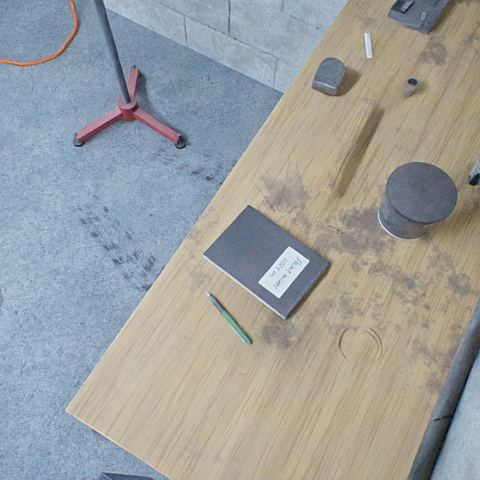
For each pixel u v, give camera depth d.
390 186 1.027
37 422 1.753
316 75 1.225
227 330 1.011
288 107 1.233
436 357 0.999
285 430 0.939
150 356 0.987
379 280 1.060
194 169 2.164
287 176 1.156
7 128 2.223
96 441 1.731
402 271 1.069
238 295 1.040
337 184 1.150
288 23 2.003
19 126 2.229
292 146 1.188
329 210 1.123
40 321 1.890
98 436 1.737
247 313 1.025
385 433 0.941
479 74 1.281
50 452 1.717
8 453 1.714
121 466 1.703
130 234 2.037
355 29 1.334
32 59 2.376
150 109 2.283
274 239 1.074
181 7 2.239
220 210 1.117
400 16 1.320
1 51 2.389
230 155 2.196
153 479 1.566
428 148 1.193
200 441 0.929
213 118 2.271
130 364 0.981
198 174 2.155
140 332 1.006
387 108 1.236
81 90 2.314
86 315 1.902
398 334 1.015
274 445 0.929
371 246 1.090
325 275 1.061
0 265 1.974
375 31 1.333
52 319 1.893
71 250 2.004
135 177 2.142
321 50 1.305
